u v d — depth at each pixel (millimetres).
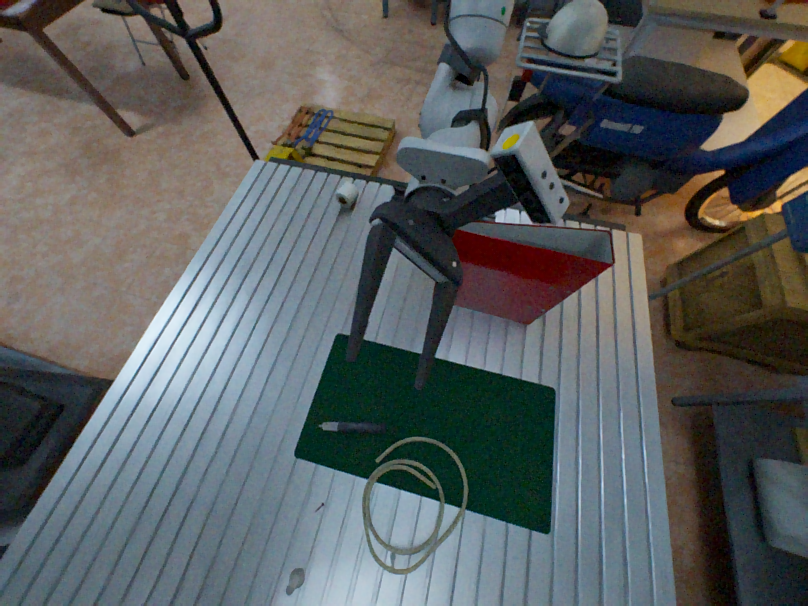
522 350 745
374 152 1966
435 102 347
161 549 574
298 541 579
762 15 1236
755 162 1367
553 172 219
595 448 643
